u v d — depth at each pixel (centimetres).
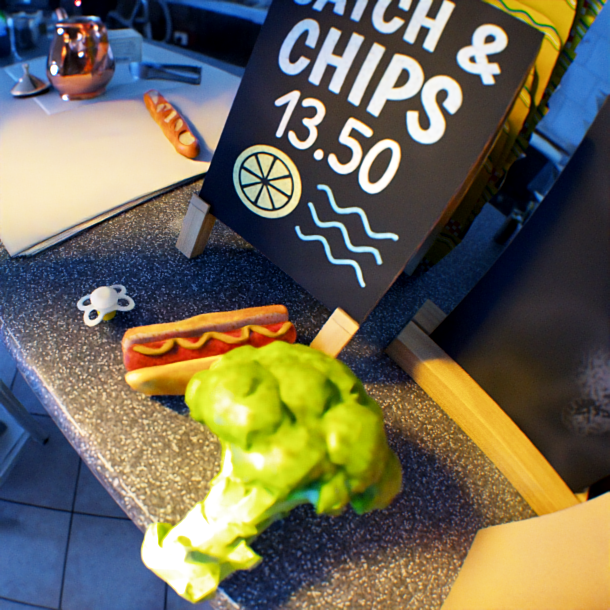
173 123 51.7
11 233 39.2
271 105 26.4
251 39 165.4
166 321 34.5
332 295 28.6
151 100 57.5
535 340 23.8
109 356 32.0
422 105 18.6
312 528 24.7
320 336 29.9
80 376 30.7
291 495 17.2
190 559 18.5
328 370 19.3
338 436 16.0
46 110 59.1
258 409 16.5
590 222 17.0
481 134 16.6
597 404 19.8
